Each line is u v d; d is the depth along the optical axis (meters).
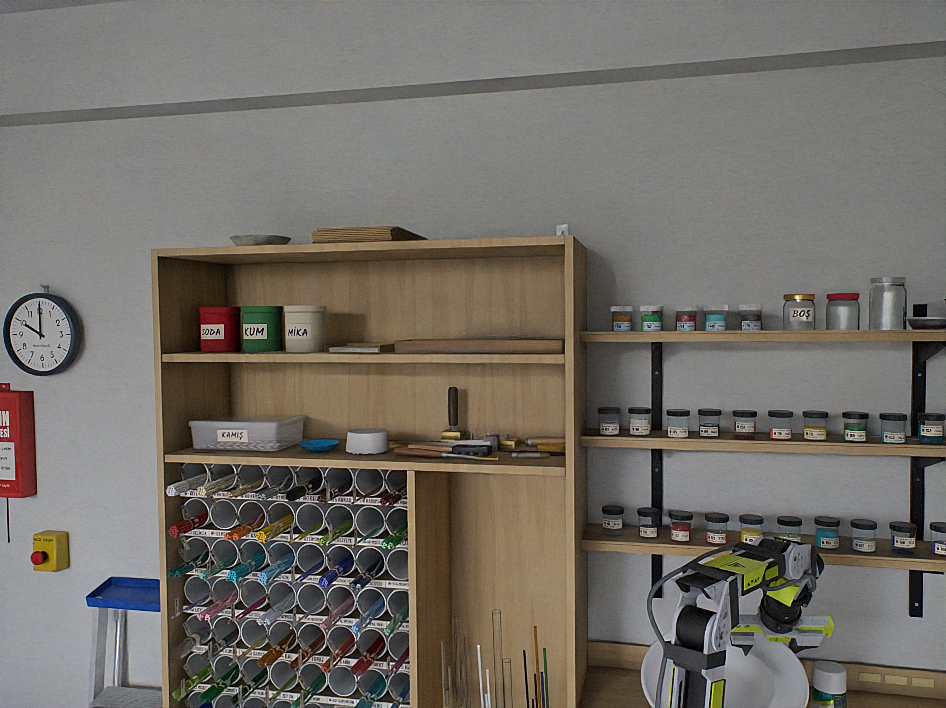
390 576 1.888
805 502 1.899
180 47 2.082
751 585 1.191
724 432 1.901
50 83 2.174
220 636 1.994
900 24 1.701
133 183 2.263
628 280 1.966
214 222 2.212
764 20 1.760
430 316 2.060
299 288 2.139
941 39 1.685
